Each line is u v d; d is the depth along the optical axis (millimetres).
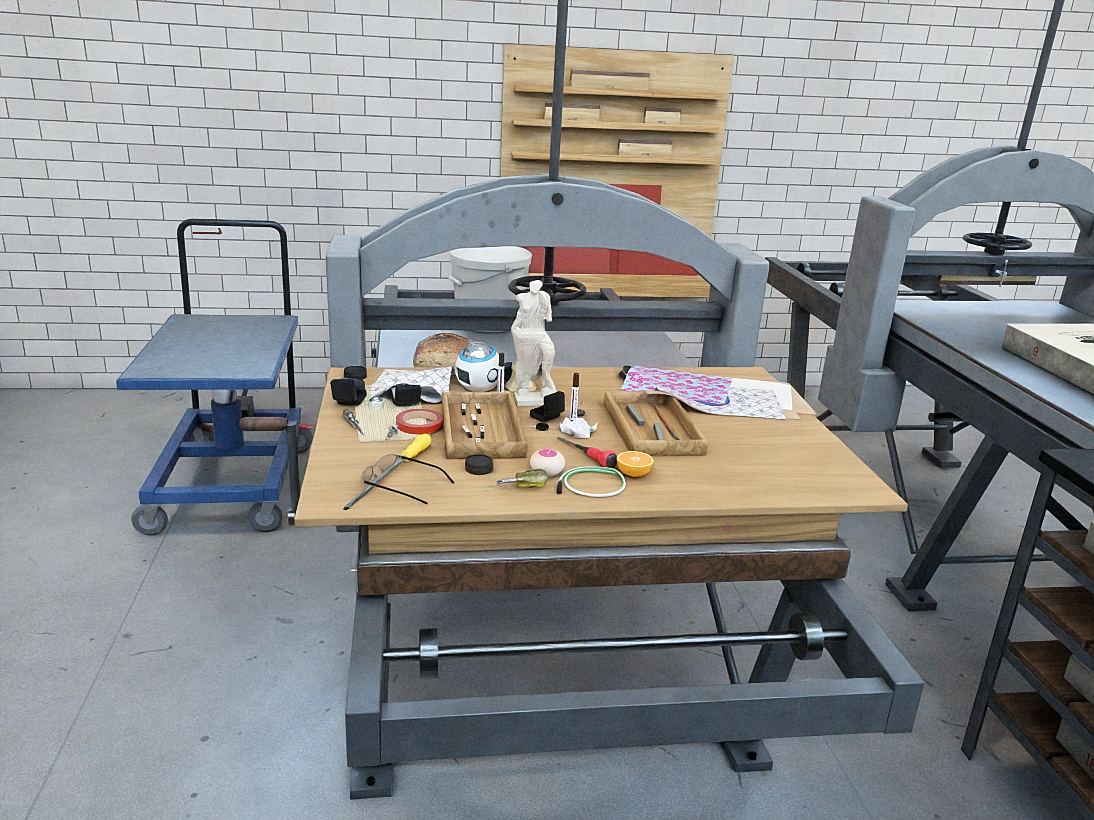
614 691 1521
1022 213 4802
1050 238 4881
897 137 4547
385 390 2143
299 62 4034
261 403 4412
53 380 4437
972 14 4364
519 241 2394
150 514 3204
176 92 4014
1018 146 3095
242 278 4368
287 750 2323
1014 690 2695
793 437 2076
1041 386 2552
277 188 4229
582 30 4144
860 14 4290
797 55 4322
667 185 4460
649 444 1930
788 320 4856
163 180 4148
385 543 1688
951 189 3036
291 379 3849
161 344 3294
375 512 1657
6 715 2398
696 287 4555
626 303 2600
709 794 2257
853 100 4443
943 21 4357
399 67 4098
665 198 4484
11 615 2787
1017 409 2604
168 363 3118
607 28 4156
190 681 2546
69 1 3828
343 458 1858
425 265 4466
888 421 3269
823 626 1820
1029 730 2197
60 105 3974
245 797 2179
